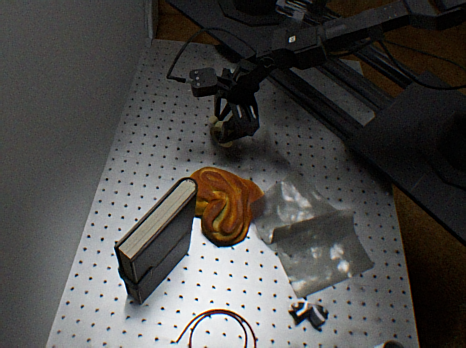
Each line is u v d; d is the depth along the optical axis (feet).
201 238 2.148
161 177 2.466
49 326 1.781
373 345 1.611
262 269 1.982
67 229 1.938
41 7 1.387
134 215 2.282
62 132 1.741
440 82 2.691
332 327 1.709
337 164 2.428
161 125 2.779
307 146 2.555
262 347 1.685
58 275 1.860
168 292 1.935
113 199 2.370
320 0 2.159
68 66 1.724
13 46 1.225
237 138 2.385
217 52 3.328
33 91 1.407
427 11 1.534
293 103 2.849
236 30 3.290
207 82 2.155
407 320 1.677
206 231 2.115
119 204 2.342
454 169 2.093
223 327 1.778
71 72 1.769
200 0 3.664
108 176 2.494
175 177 2.459
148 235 1.492
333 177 2.360
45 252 1.666
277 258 2.018
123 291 1.952
